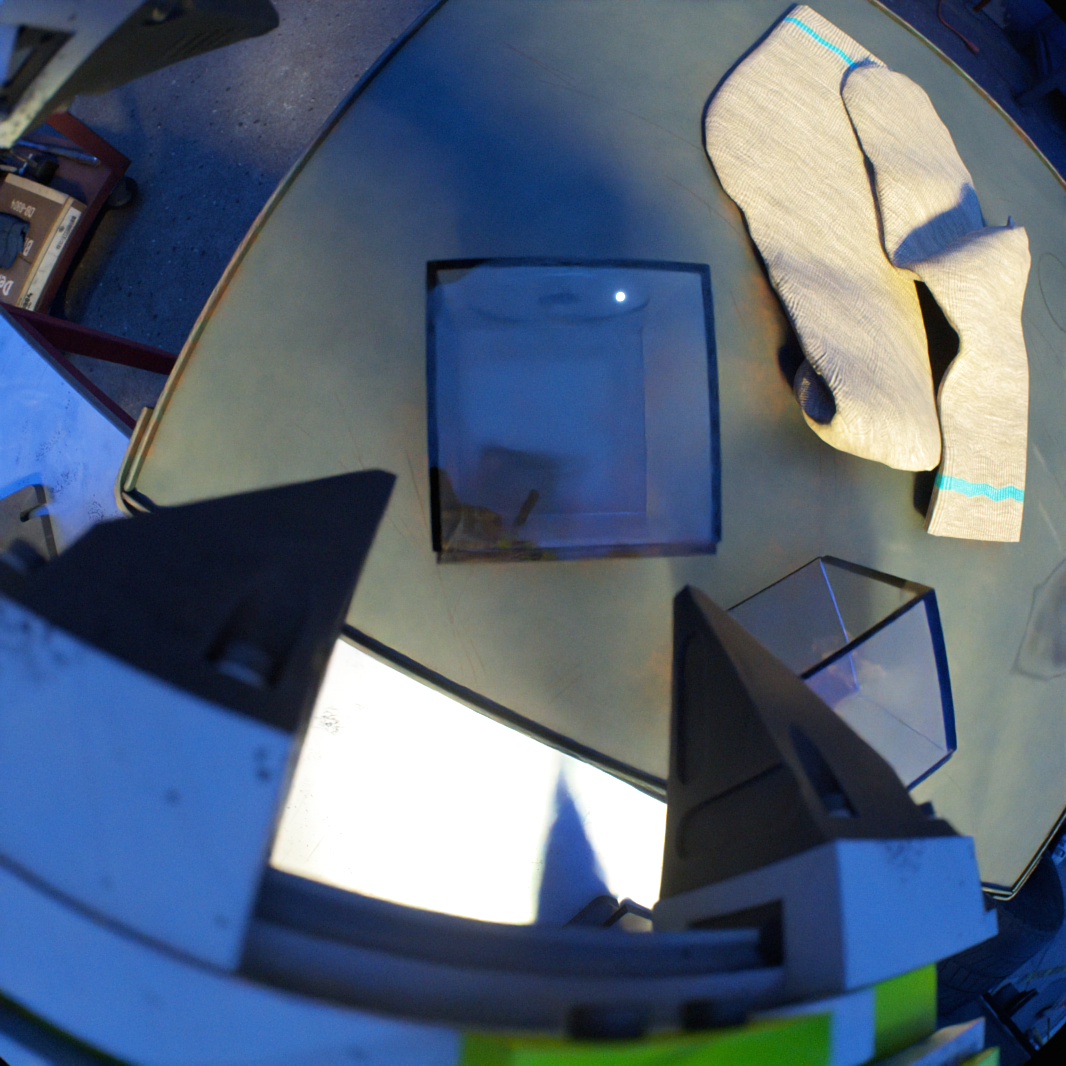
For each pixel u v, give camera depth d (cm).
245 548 6.2
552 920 34.7
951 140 19.7
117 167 80.6
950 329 21.8
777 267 19.7
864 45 19.8
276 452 21.7
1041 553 23.2
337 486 8.7
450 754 33.0
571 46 20.0
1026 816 25.5
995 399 21.1
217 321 21.1
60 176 79.0
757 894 6.0
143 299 99.6
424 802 33.3
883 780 7.2
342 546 7.2
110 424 30.3
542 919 34.7
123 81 6.0
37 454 30.3
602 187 20.9
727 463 22.2
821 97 19.5
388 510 22.1
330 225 20.8
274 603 5.9
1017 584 23.3
